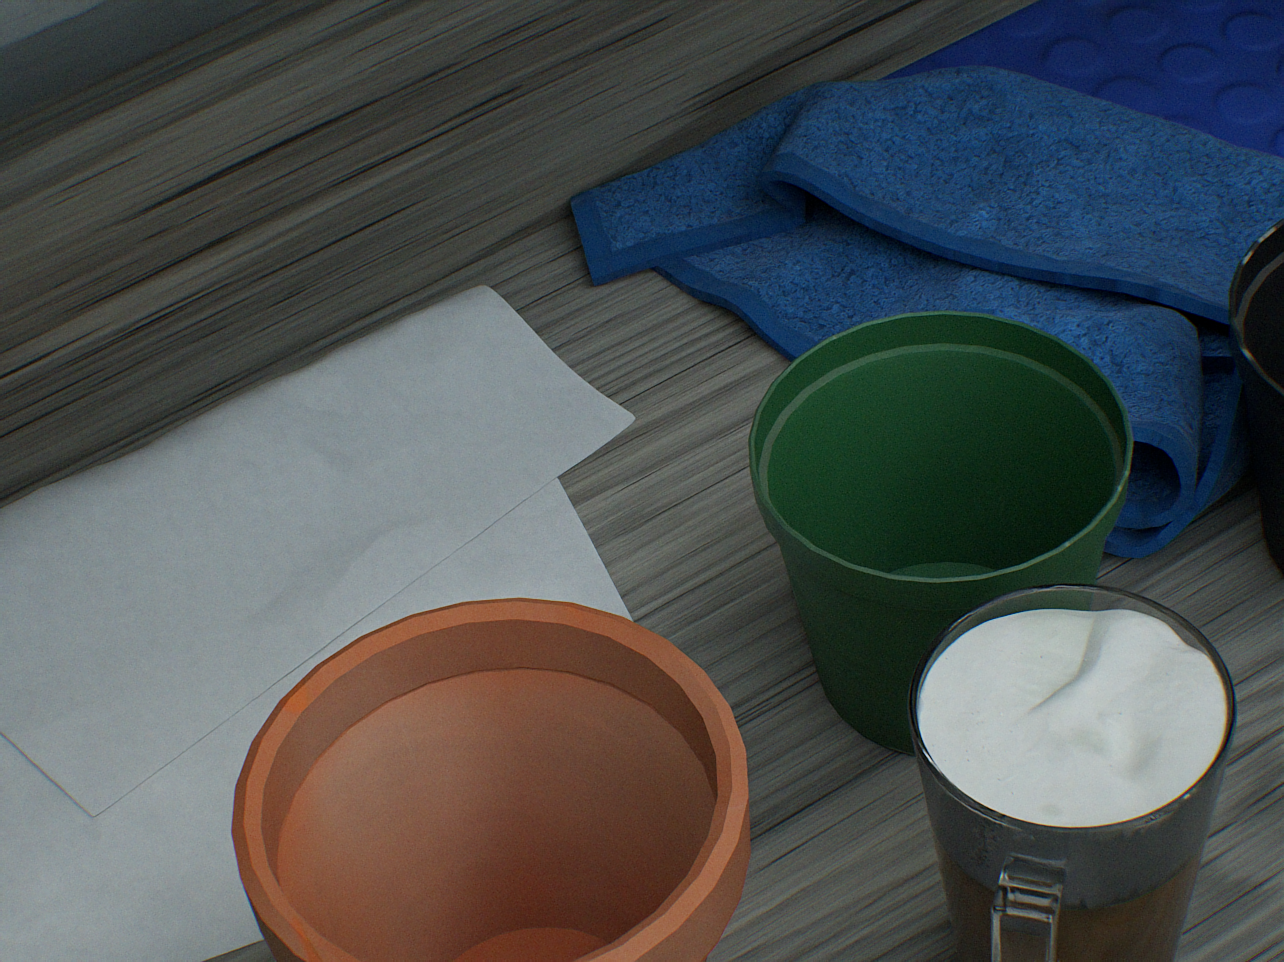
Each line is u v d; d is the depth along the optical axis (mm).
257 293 937
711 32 983
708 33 983
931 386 832
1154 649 704
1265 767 812
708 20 979
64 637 880
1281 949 770
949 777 684
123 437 942
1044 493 837
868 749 829
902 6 1028
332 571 892
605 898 774
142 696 864
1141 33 1032
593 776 751
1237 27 1030
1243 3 1039
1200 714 687
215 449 912
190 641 877
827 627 796
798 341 938
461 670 743
